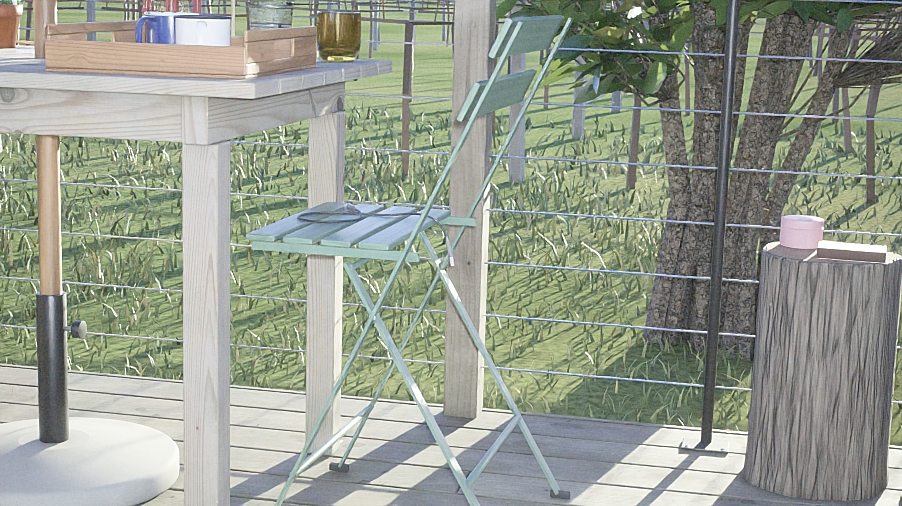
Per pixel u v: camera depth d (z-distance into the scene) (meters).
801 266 2.478
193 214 2.050
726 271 3.758
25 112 2.082
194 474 2.119
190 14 2.248
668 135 3.653
